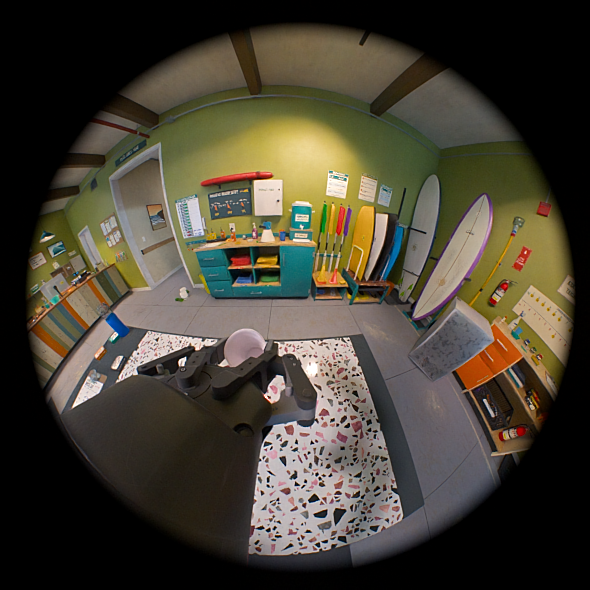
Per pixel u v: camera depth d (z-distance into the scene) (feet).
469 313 1.964
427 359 3.071
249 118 2.085
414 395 2.641
